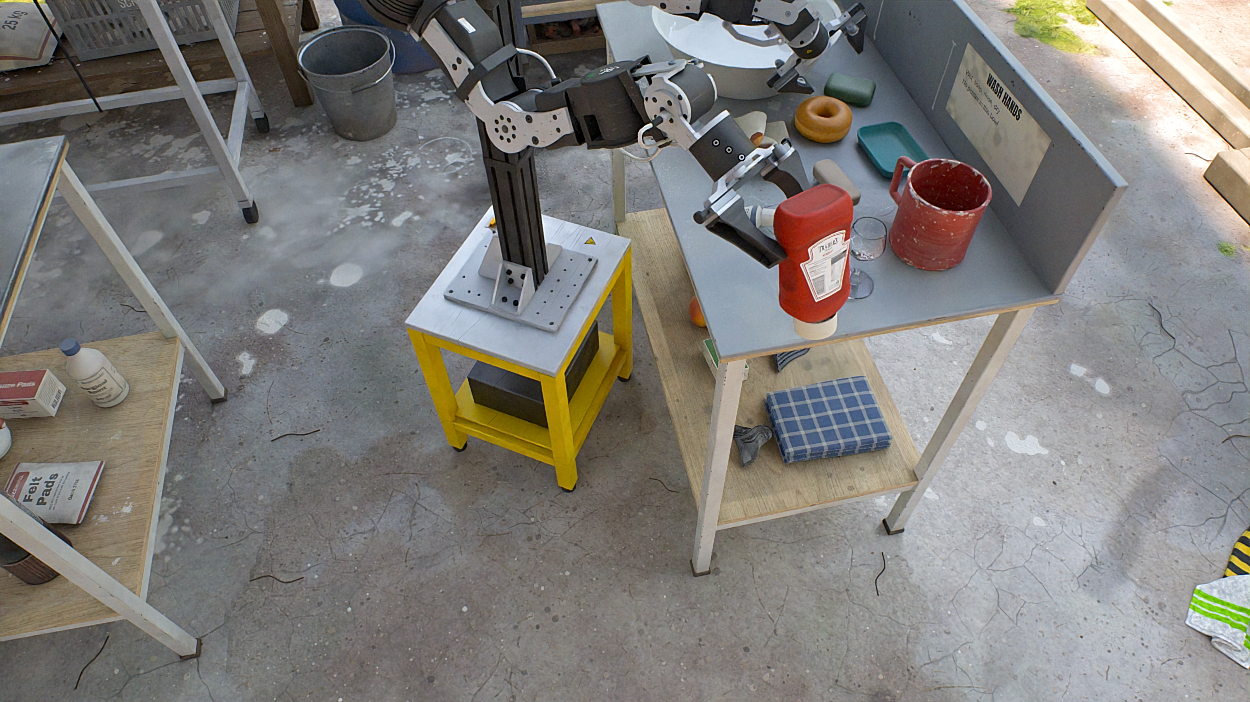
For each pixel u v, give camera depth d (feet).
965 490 5.922
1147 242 7.498
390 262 7.421
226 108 8.943
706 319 3.559
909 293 3.633
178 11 8.152
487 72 3.008
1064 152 3.364
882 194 4.043
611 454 6.148
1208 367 6.589
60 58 8.356
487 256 4.964
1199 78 8.751
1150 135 8.496
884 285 3.664
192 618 5.383
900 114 4.449
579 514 5.843
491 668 5.176
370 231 7.678
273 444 6.229
